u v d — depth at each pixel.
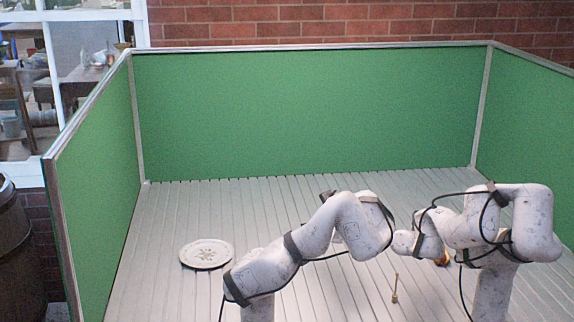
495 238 1.255
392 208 2.320
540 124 2.139
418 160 2.678
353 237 1.259
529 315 1.650
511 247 1.335
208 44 2.511
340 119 2.544
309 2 2.485
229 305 1.698
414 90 2.531
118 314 1.672
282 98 2.470
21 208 2.362
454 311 1.668
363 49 2.425
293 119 2.516
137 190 2.423
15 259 2.261
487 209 1.250
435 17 2.576
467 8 2.575
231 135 2.510
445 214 1.416
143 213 2.290
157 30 2.461
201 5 2.439
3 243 2.201
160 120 2.442
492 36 2.643
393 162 2.666
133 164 2.347
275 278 1.252
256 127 2.510
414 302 1.710
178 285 1.796
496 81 2.460
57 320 2.830
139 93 2.382
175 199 2.385
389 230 1.349
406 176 2.608
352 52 2.424
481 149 2.635
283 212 2.270
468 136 2.659
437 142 2.652
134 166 2.371
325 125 2.547
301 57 2.405
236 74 2.401
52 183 1.185
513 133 2.340
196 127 2.475
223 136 2.508
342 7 2.510
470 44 2.454
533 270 1.872
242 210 2.313
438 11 2.566
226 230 2.132
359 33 2.567
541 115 2.129
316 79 2.453
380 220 1.355
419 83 2.520
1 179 2.399
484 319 1.536
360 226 1.257
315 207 2.311
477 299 1.542
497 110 2.465
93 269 1.555
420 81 2.517
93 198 1.595
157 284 1.802
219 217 2.233
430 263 1.918
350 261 1.948
